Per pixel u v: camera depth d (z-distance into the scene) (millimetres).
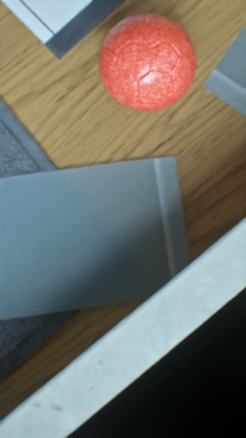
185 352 721
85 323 842
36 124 862
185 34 820
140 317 724
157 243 851
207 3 877
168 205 855
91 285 842
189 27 874
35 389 835
